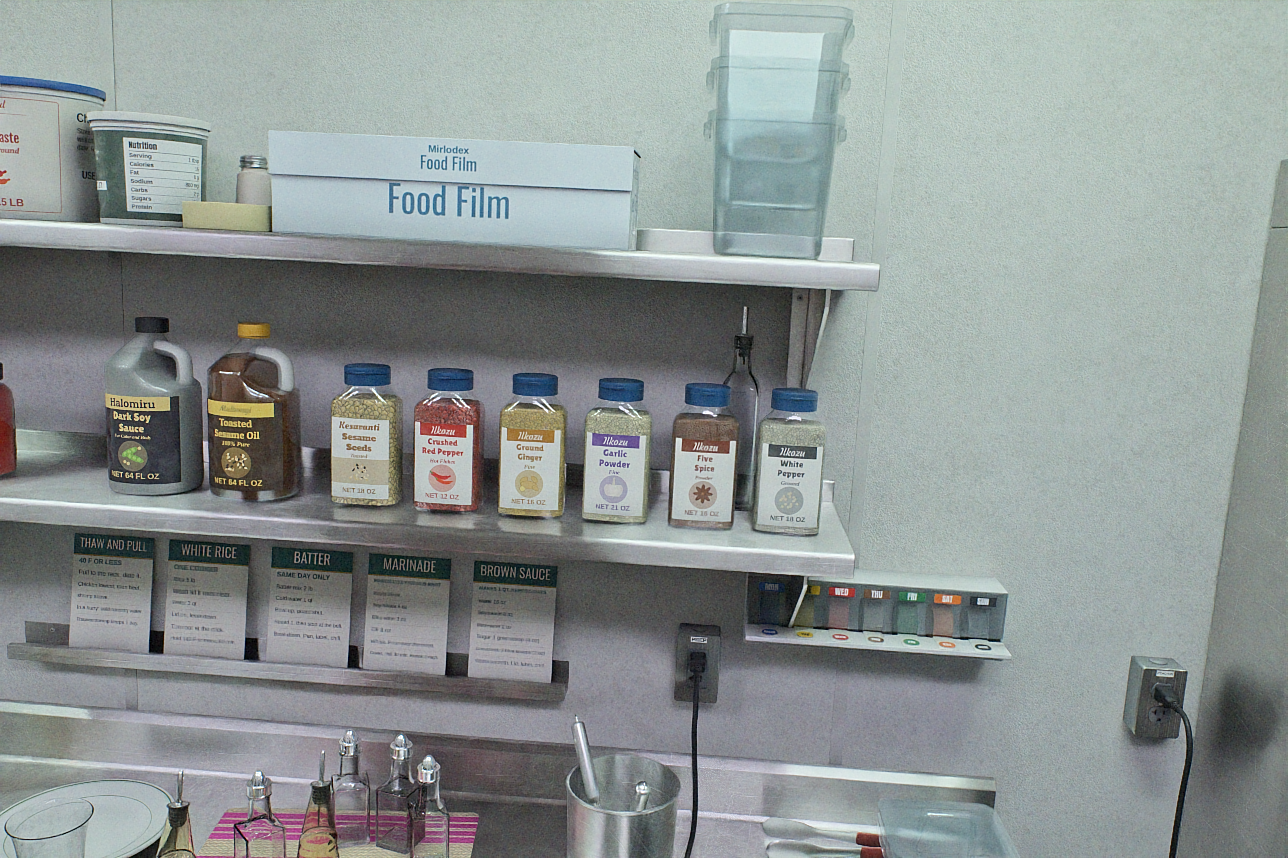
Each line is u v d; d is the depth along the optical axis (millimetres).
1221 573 1617
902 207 1574
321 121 1611
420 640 1718
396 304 1651
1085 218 1559
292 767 1766
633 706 1739
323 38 1590
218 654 1738
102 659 1735
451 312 1648
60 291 1685
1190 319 1573
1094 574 1649
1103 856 1727
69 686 1803
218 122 1622
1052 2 1512
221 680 1781
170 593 1742
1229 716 1566
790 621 1579
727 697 1725
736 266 1308
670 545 1376
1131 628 1659
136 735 1775
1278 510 1466
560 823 1688
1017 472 1630
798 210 1585
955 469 1636
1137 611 1654
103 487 1509
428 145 1371
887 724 1714
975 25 1524
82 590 1751
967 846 1681
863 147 1563
